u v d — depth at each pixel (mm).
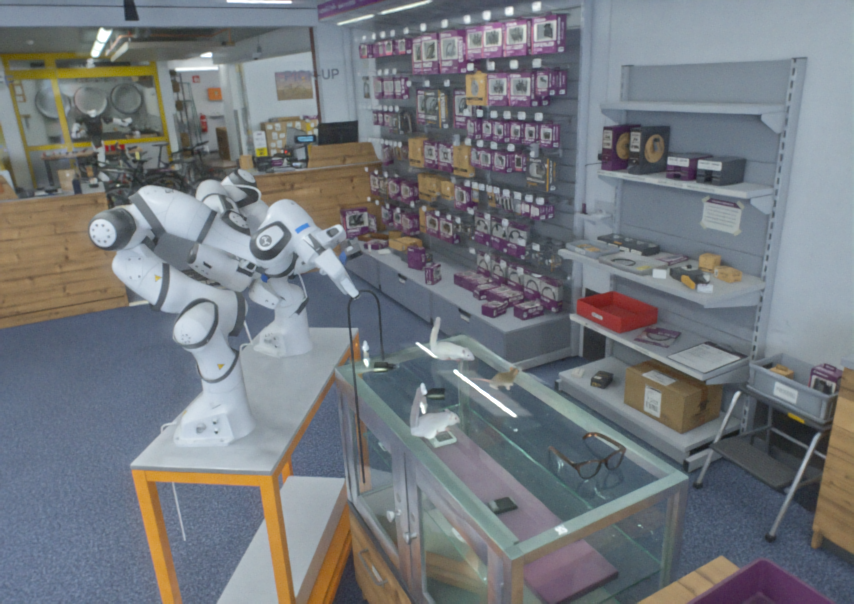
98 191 5283
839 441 2305
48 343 4873
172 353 4597
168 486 3070
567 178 3938
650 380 3174
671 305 3433
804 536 2572
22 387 4164
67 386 4152
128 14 4794
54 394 4050
